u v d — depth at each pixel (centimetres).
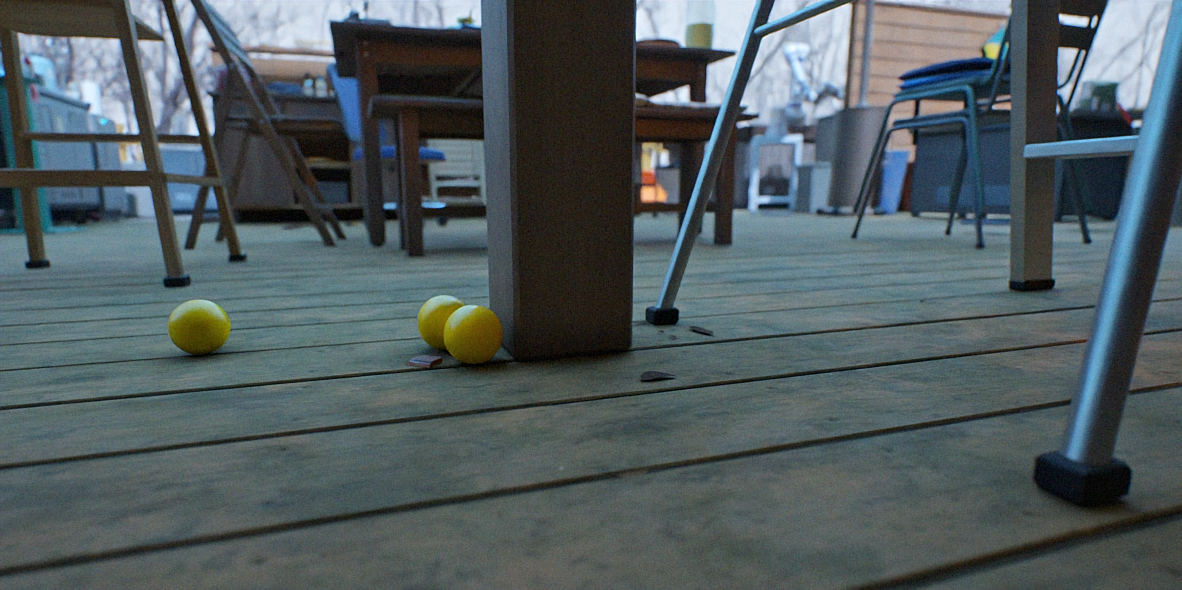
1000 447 42.9
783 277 131.8
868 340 74.6
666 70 245.5
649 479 38.6
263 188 417.7
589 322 67.4
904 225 342.5
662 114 200.1
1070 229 291.7
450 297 70.5
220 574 29.2
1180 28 35.3
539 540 31.8
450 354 69.5
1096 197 360.4
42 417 50.6
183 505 35.9
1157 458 40.9
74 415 51.0
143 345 75.4
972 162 198.1
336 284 127.1
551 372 62.2
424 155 350.6
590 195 64.9
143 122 125.2
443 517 34.2
